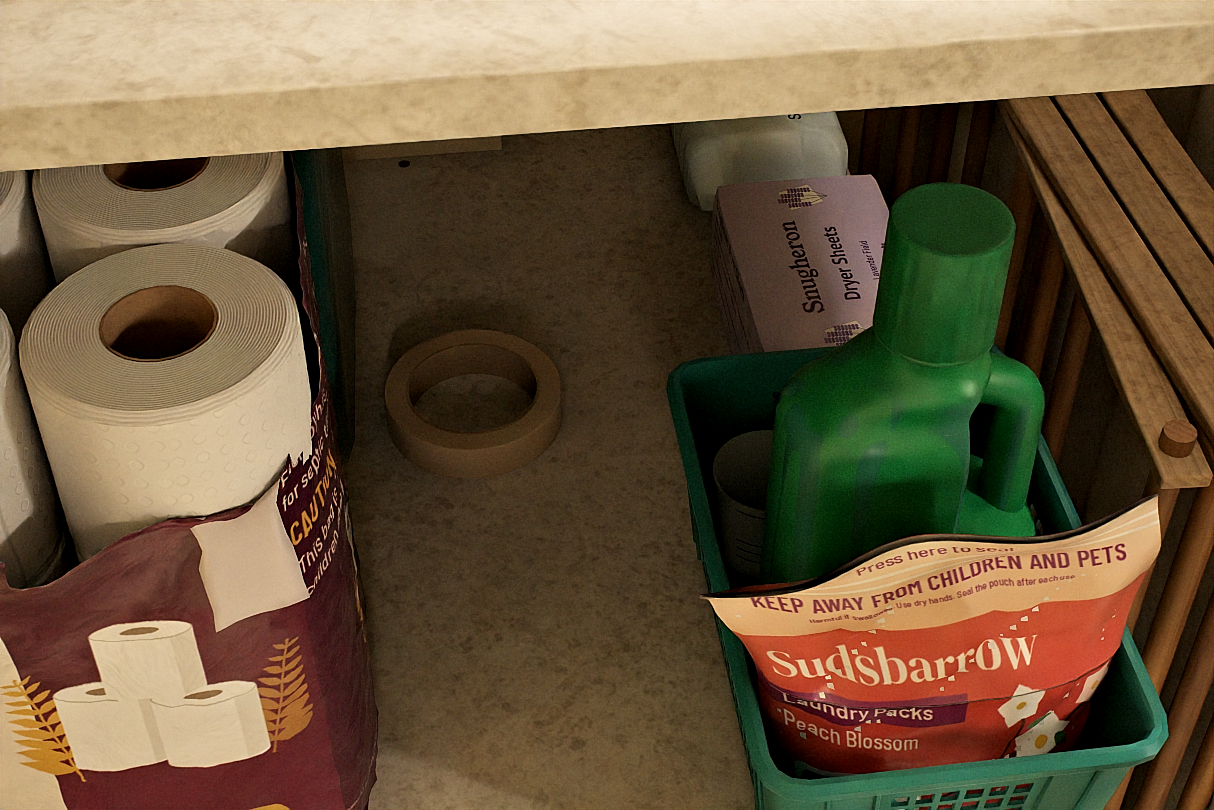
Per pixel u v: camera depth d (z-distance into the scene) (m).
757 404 0.968
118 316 0.688
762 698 0.805
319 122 0.429
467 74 0.426
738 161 1.184
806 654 0.765
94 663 0.719
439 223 1.211
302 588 0.693
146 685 0.731
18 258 0.743
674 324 1.137
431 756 0.896
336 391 0.959
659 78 0.433
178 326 0.706
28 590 0.655
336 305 0.982
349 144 0.435
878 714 0.777
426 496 1.026
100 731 0.746
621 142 1.281
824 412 0.794
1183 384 0.865
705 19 0.443
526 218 1.216
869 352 0.793
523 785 0.884
